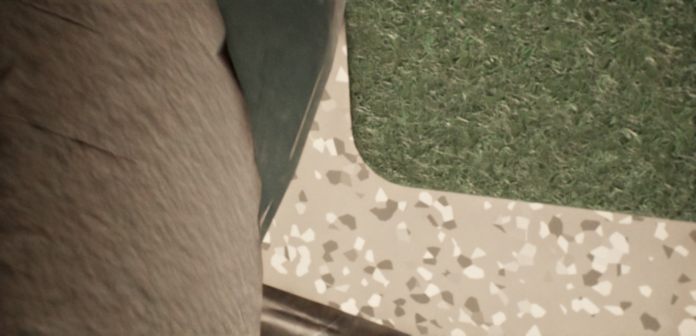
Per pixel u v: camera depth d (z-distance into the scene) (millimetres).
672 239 259
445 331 282
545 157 224
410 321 284
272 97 51
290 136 52
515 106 223
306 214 282
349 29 227
